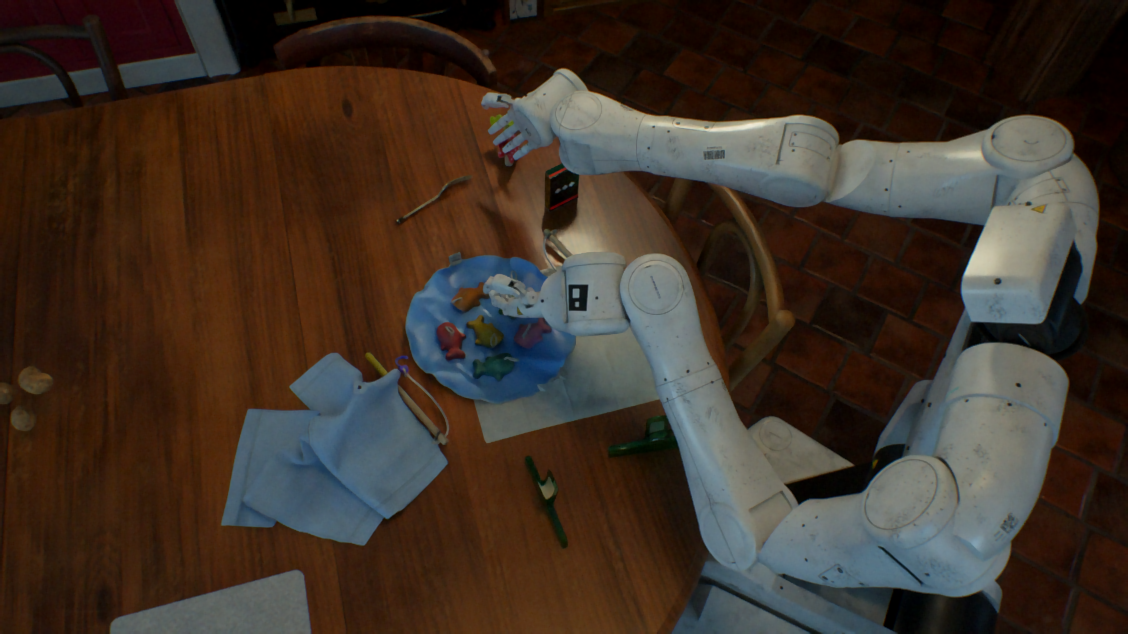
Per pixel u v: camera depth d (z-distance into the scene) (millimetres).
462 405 1336
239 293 1441
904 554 776
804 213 2541
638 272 1018
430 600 1176
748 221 1412
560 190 1514
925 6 3066
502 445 1302
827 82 2845
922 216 1074
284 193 1559
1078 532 2031
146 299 1431
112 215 1524
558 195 1522
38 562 1193
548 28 2969
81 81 2700
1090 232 904
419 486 1259
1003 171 976
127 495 1248
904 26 3003
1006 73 2848
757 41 2954
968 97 2819
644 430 1320
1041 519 2047
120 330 1397
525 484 1269
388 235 1512
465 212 1543
